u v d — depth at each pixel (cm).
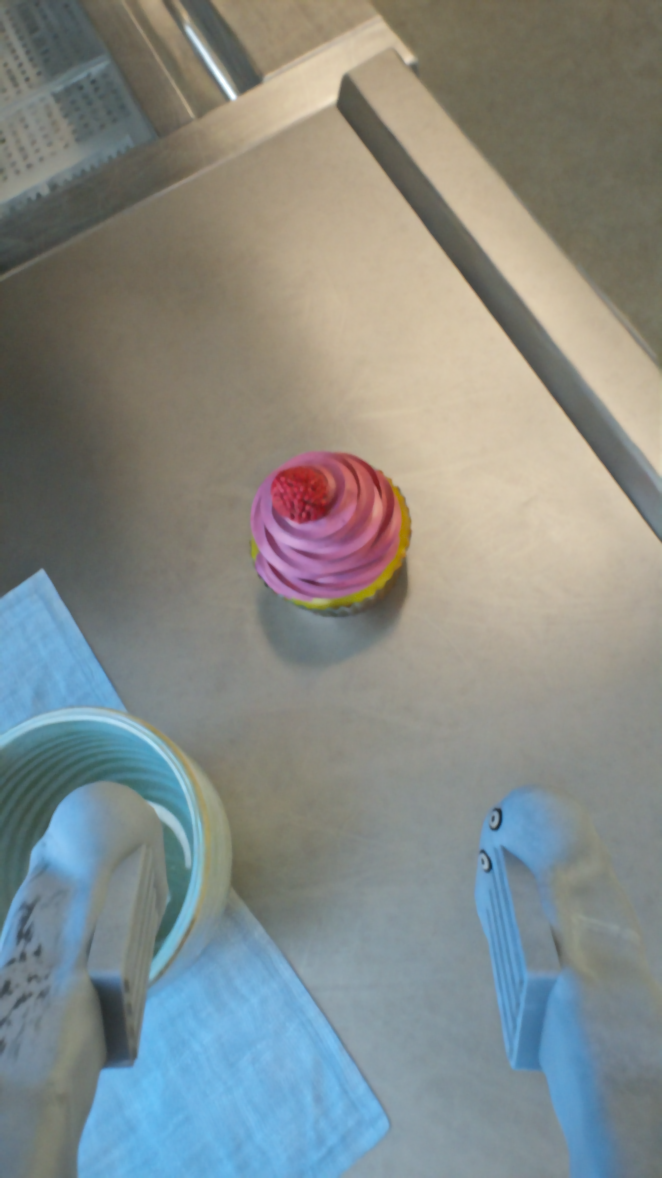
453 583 35.6
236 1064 30.4
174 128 50.0
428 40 169.0
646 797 31.1
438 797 32.5
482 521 36.4
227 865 28.9
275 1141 29.3
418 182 42.5
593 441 36.4
